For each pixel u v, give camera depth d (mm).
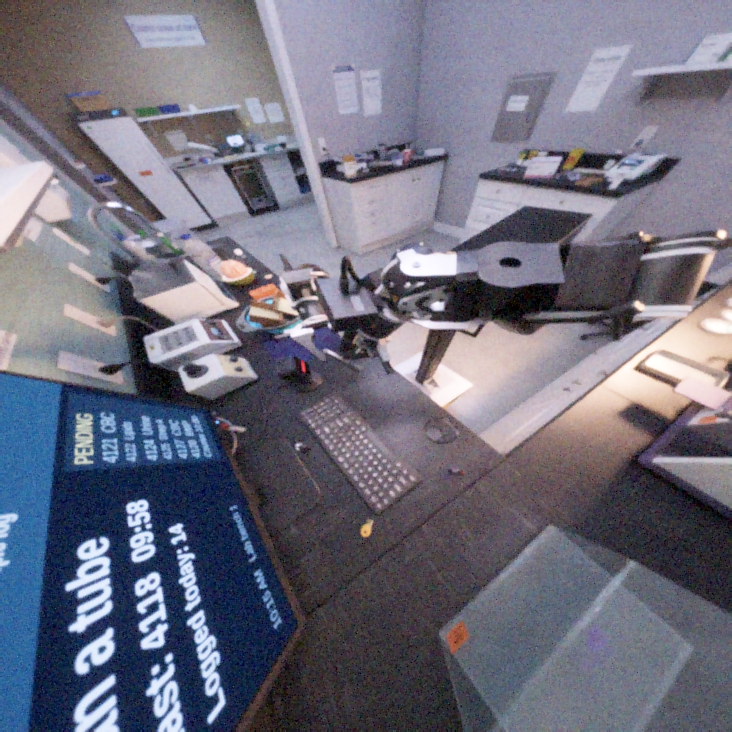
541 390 1332
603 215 1483
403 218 2702
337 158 2083
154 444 305
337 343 741
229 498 332
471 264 180
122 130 2684
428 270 188
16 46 2277
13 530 161
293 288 349
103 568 180
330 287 207
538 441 498
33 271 603
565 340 1713
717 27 1084
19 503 172
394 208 2528
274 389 646
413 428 540
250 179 4045
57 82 2519
